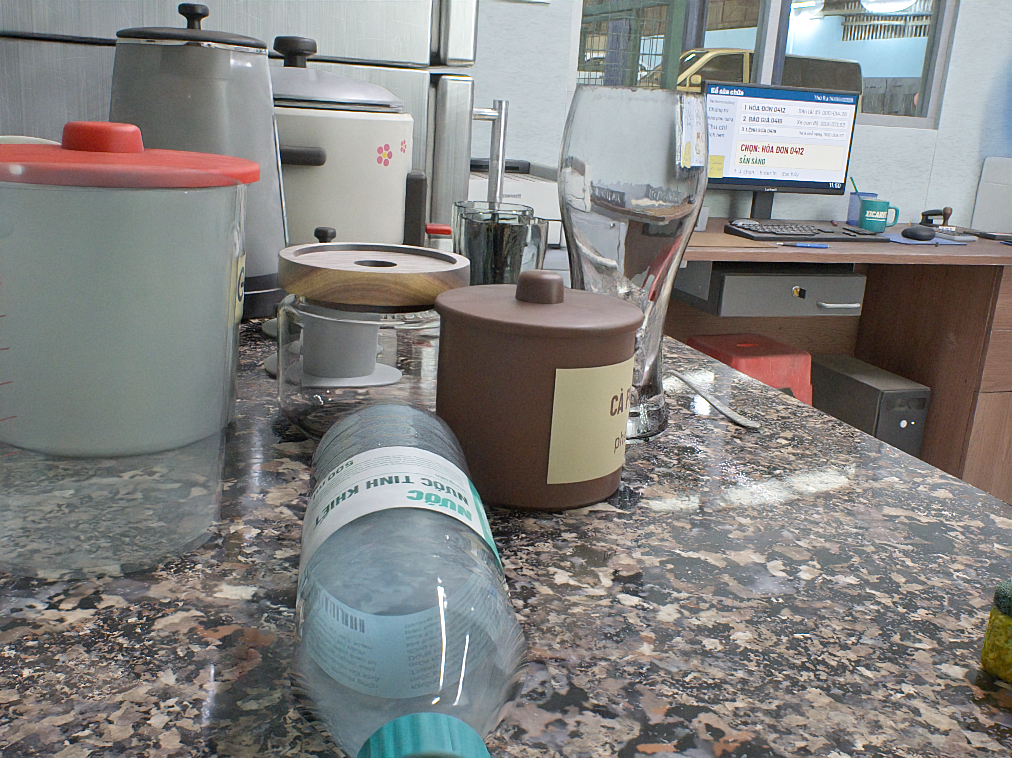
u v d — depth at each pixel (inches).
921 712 13.01
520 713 12.41
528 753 11.65
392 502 11.91
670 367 29.86
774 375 103.05
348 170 38.59
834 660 14.13
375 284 19.87
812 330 122.70
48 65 46.31
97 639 13.40
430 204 54.34
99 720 11.72
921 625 15.30
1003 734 12.66
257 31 48.79
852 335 124.84
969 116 129.34
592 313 18.58
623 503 19.27
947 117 128.29
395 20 50.72
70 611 14.06
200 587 14.97
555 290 18.97
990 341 105.44
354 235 39.45
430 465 13.34
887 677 13.79
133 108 30.79
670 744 12.00
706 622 14.95
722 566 16.85
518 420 18.08
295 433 21.93
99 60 46.93
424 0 50.91
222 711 12.05
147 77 30.47
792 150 113.76
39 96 46.54
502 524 17.93
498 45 107.38
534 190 93.54
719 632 14.69
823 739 12.30
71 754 11.11
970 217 133.75
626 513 18.80
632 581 16.10
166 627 13.81
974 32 126.16
